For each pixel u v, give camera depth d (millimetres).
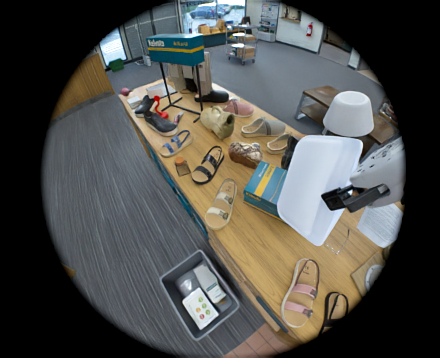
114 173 1824
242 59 3818
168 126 918
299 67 3940
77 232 1381
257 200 589
